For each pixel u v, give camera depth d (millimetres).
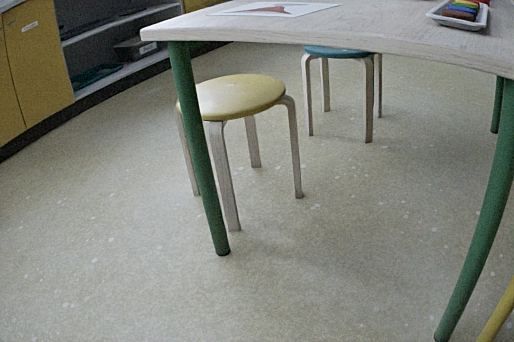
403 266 859
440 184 1111
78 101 2044
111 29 2670
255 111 902
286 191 1186
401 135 1402
